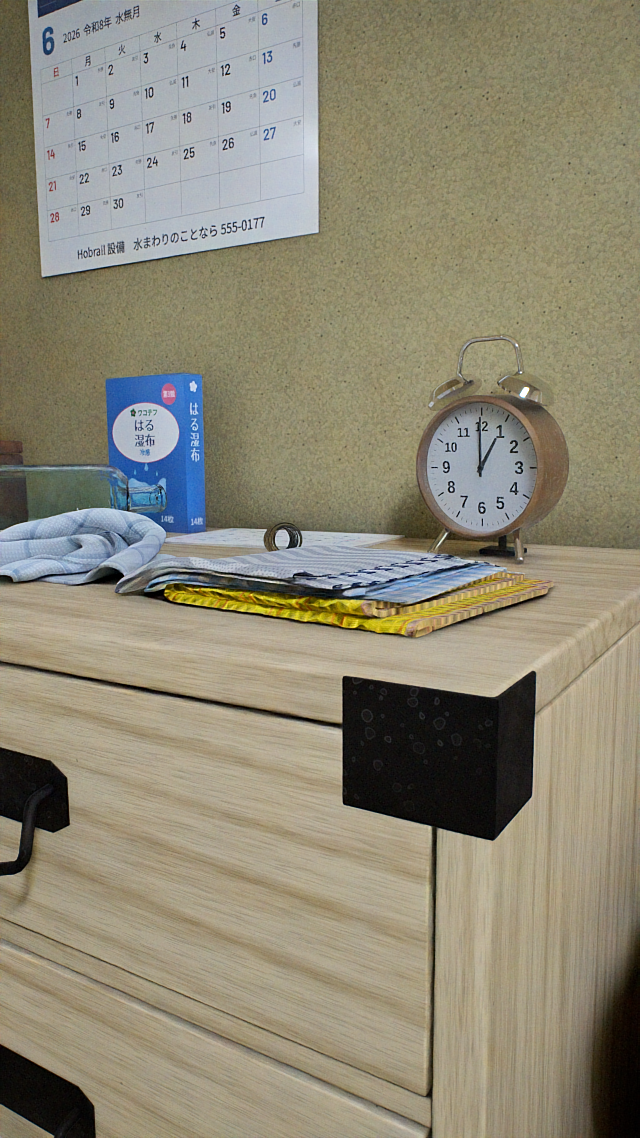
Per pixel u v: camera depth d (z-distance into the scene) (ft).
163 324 2.837
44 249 3.066
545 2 2.082
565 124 2.095
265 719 1.007
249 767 1.028
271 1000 1.059
